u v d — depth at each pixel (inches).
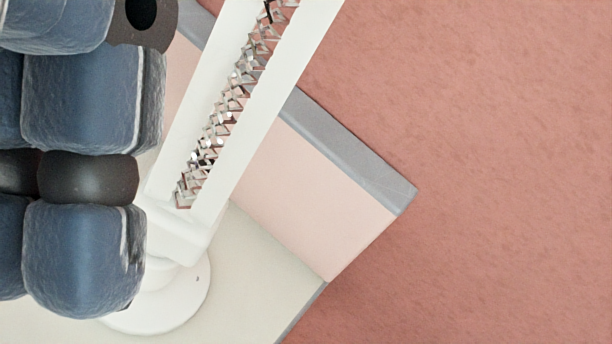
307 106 19.03
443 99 17.30
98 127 5.36
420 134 18.17
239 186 21.28
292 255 21.75
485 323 20.59
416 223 19.83
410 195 18.90
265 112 14.50
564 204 17.21
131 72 5.51
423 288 21.05
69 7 5.09
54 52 5.37
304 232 20.97
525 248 18.47
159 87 5.72
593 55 14.95
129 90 5.51
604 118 15.57
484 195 18.21
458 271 20.02
